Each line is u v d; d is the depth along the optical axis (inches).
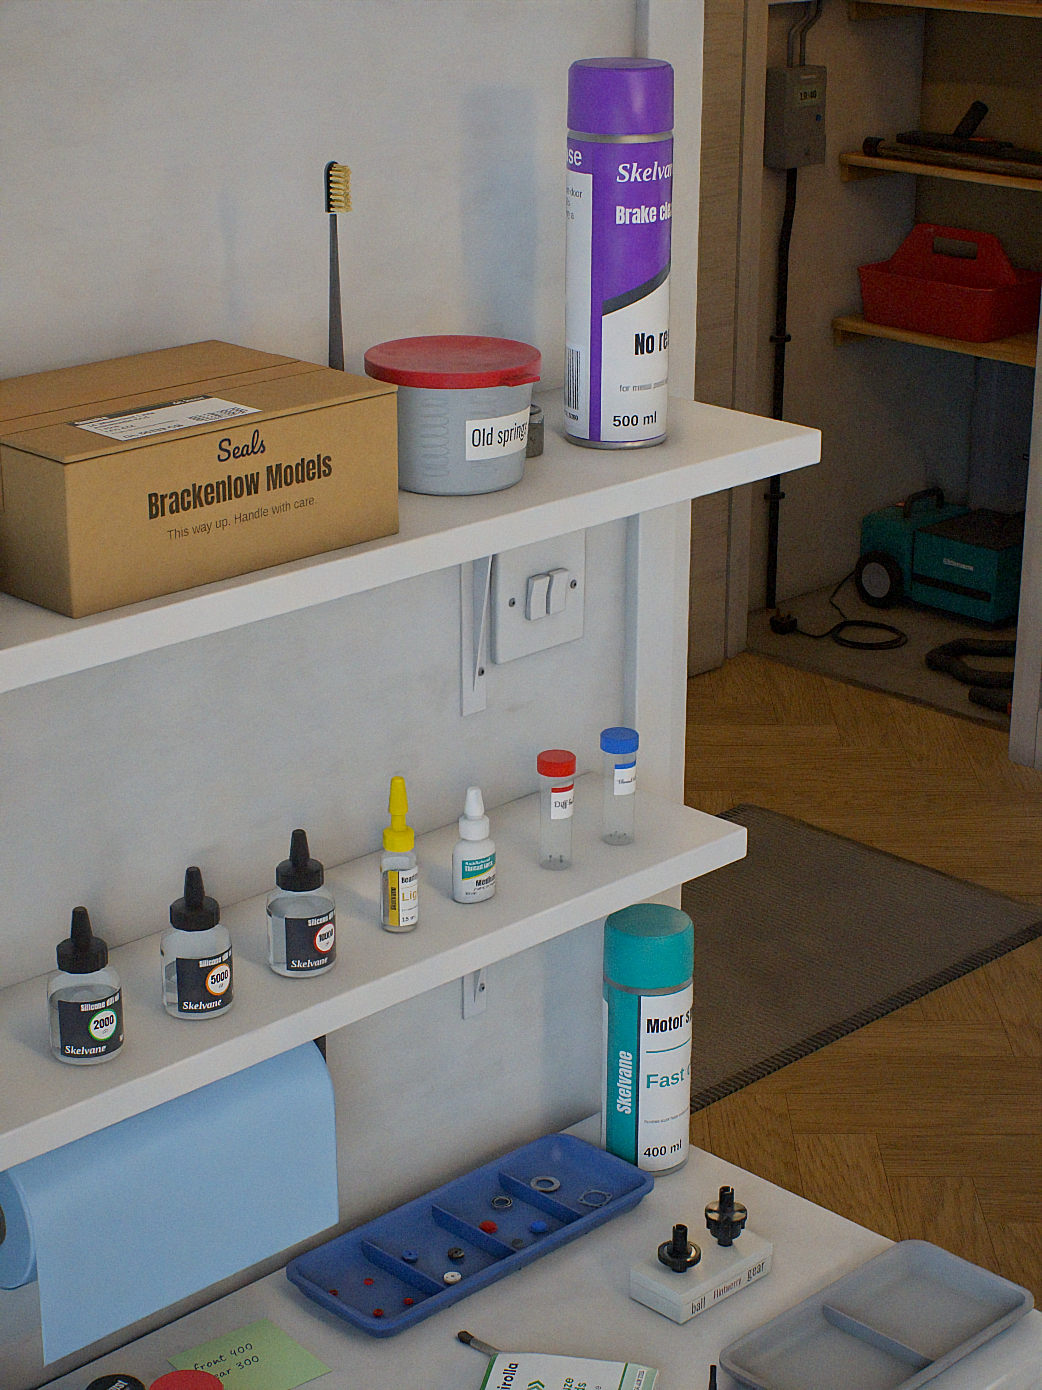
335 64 63.08
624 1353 67.41
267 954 64.66
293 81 62.32
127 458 52.49
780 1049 155.19
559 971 77.32
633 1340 67.95
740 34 200.94
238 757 66.37
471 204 67.32
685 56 70.78
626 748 69.99
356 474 56.92
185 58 59.98
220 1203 62.61
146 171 59.99
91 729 62.84
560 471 63.14
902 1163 143.38
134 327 60.83
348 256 64.85
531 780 74.38
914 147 221.06
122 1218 60.51
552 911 67.26
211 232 61.71
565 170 69.38
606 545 74.16
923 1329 68.29
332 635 67.61
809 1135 146.20
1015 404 237.81
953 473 249.53
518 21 66.90
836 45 222.31
